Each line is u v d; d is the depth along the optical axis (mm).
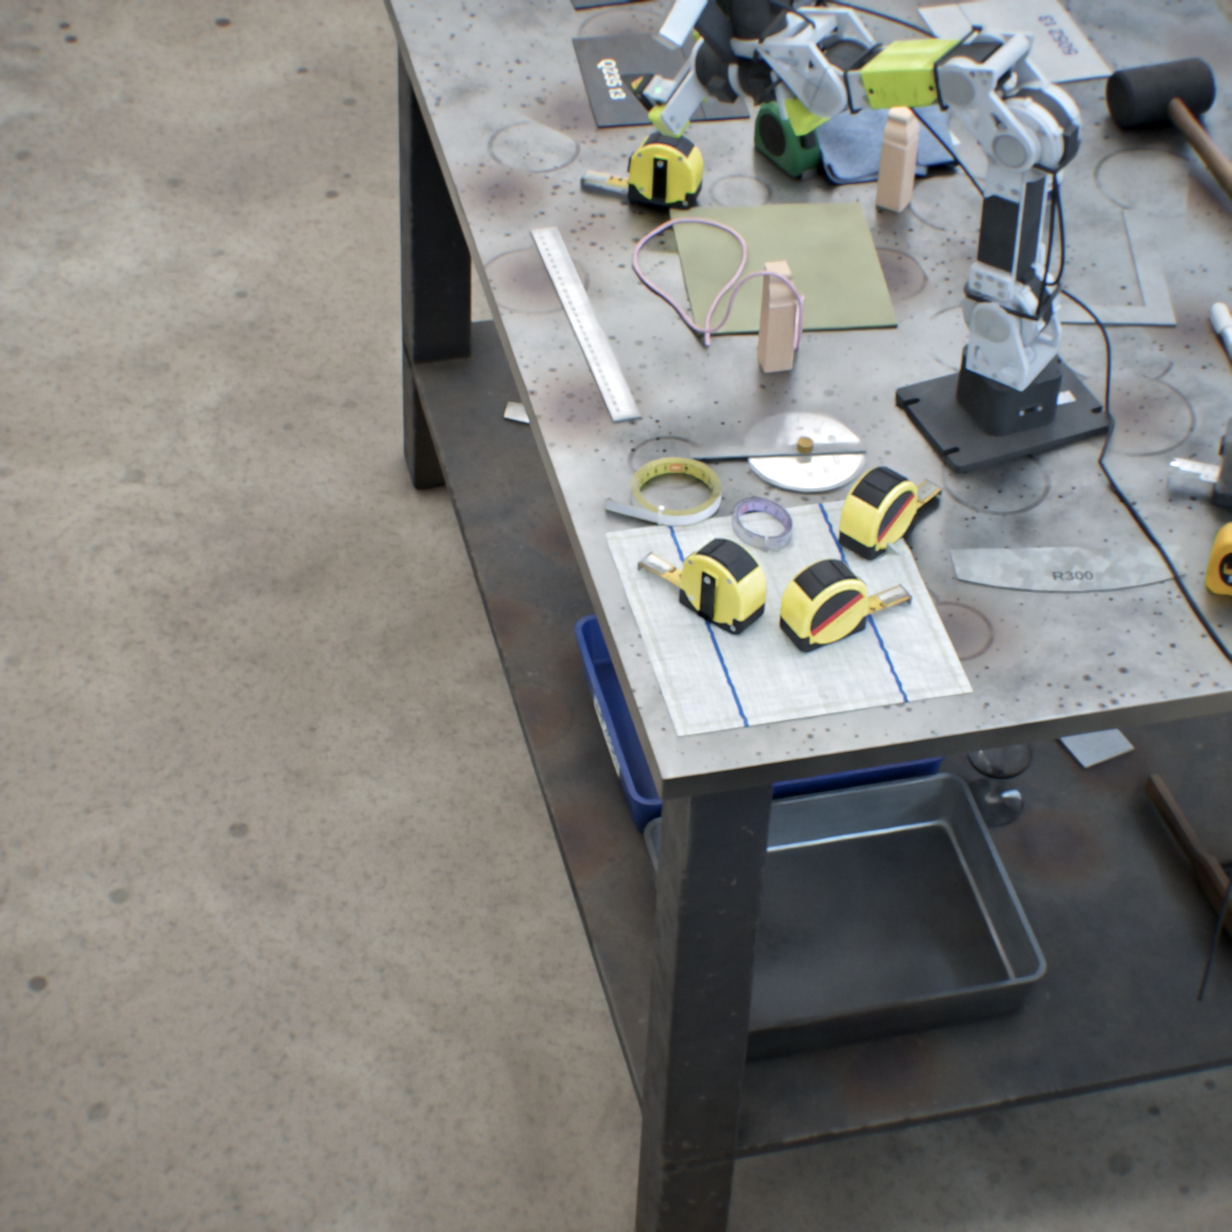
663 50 3428
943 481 2901
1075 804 3464
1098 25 3511
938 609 2769
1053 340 2933
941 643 2735
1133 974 3280
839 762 2644
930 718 2667
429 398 3955
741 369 3014
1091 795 3475
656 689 2682
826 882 3362
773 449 2916
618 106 3342
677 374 3005
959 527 2853
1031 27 3495
